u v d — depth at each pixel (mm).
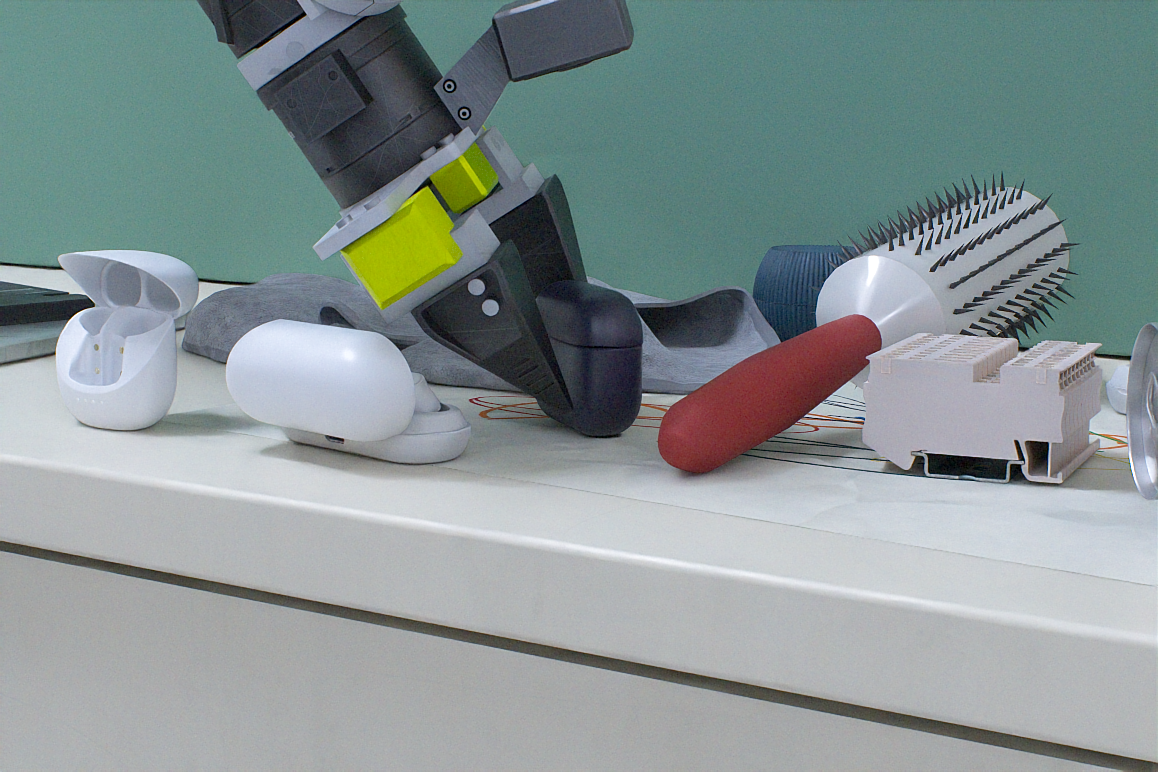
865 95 934
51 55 1222
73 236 1232
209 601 645
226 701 647
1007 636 483
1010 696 485
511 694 583
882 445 641
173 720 662
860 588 506
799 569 524
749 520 579
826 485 625
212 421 733
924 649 496
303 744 631
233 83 1145
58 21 1215
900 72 923
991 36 897
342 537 595
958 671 492
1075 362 630
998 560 534
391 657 607
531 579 559
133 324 721
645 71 996
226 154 1155
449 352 826
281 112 685
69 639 684
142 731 671
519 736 584
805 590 512
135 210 1200
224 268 1167
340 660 618
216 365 867
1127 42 864
